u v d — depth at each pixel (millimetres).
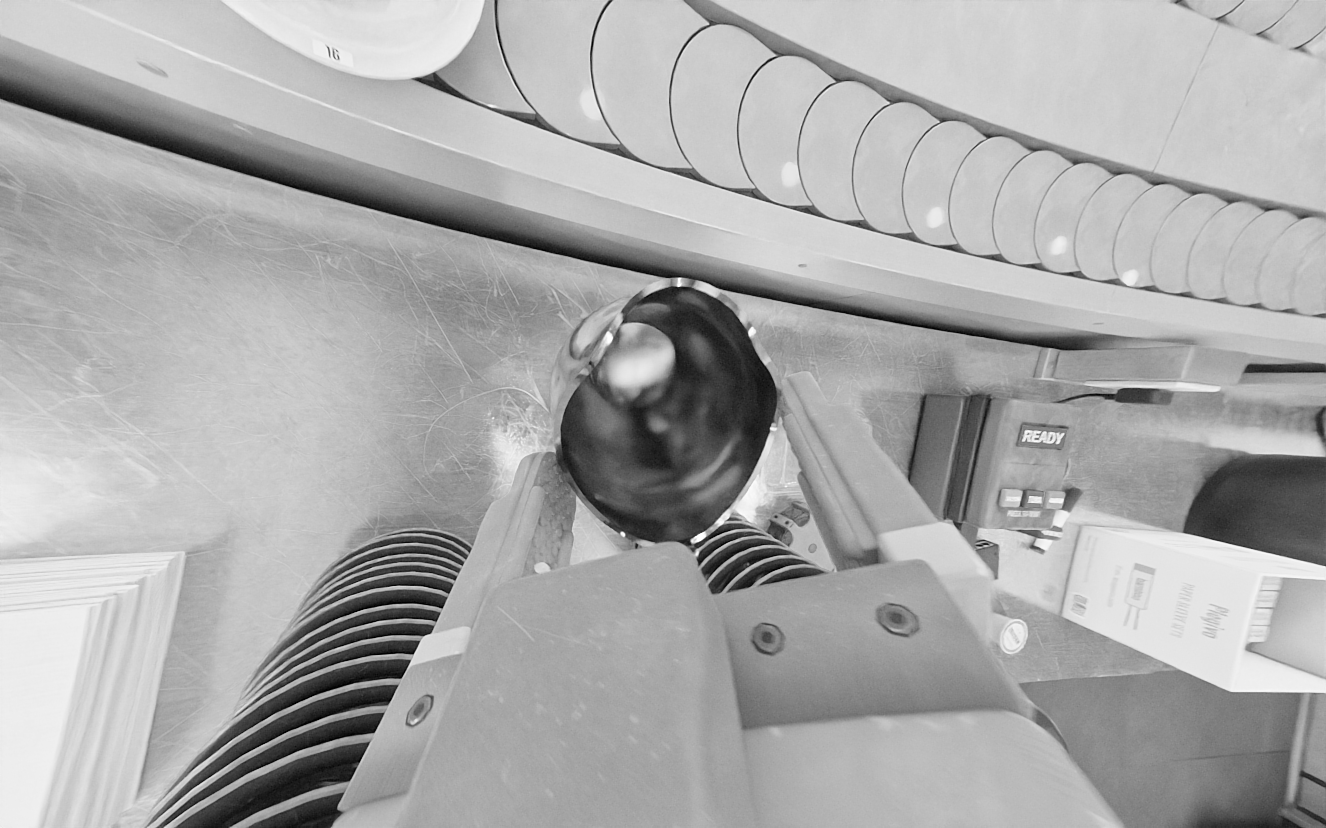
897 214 429
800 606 68
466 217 453
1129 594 834
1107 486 896
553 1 302
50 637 328
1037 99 457
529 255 465
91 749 365
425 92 281
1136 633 827
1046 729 262
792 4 356
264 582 430
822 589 69
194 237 380
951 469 657
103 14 240
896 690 56
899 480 92
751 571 375
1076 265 524
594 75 316
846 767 52
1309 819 3389
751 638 67
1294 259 640
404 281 430
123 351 378
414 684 83
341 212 407
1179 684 2947
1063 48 456
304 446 422
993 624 820
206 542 411
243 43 254
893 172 419
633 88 326
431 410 454
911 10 393
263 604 432
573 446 182
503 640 56
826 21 368
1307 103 580
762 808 52
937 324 741
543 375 488
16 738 333
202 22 249
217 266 386
